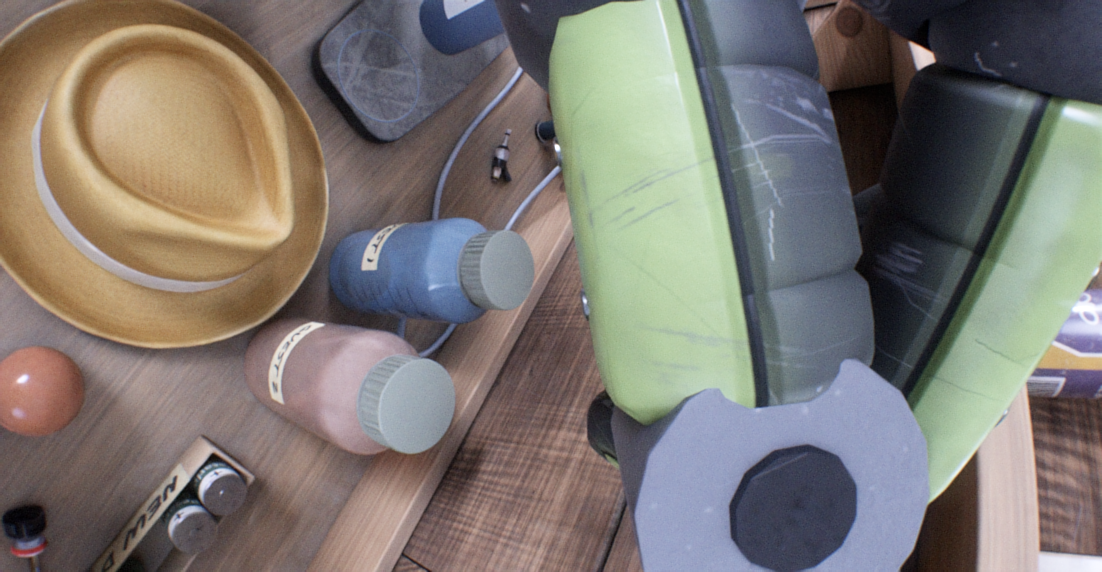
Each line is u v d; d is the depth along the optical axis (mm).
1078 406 228
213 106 271
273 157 297
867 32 502
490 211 624
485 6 443
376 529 403
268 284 389
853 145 497
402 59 478
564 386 457
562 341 502
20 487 230
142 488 298
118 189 219
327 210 418
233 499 305
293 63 406
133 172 236
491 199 626
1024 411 126
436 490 436
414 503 409
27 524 214
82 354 273
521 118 676
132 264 264
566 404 441
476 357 511
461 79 547
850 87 562
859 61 532
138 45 232
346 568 384
